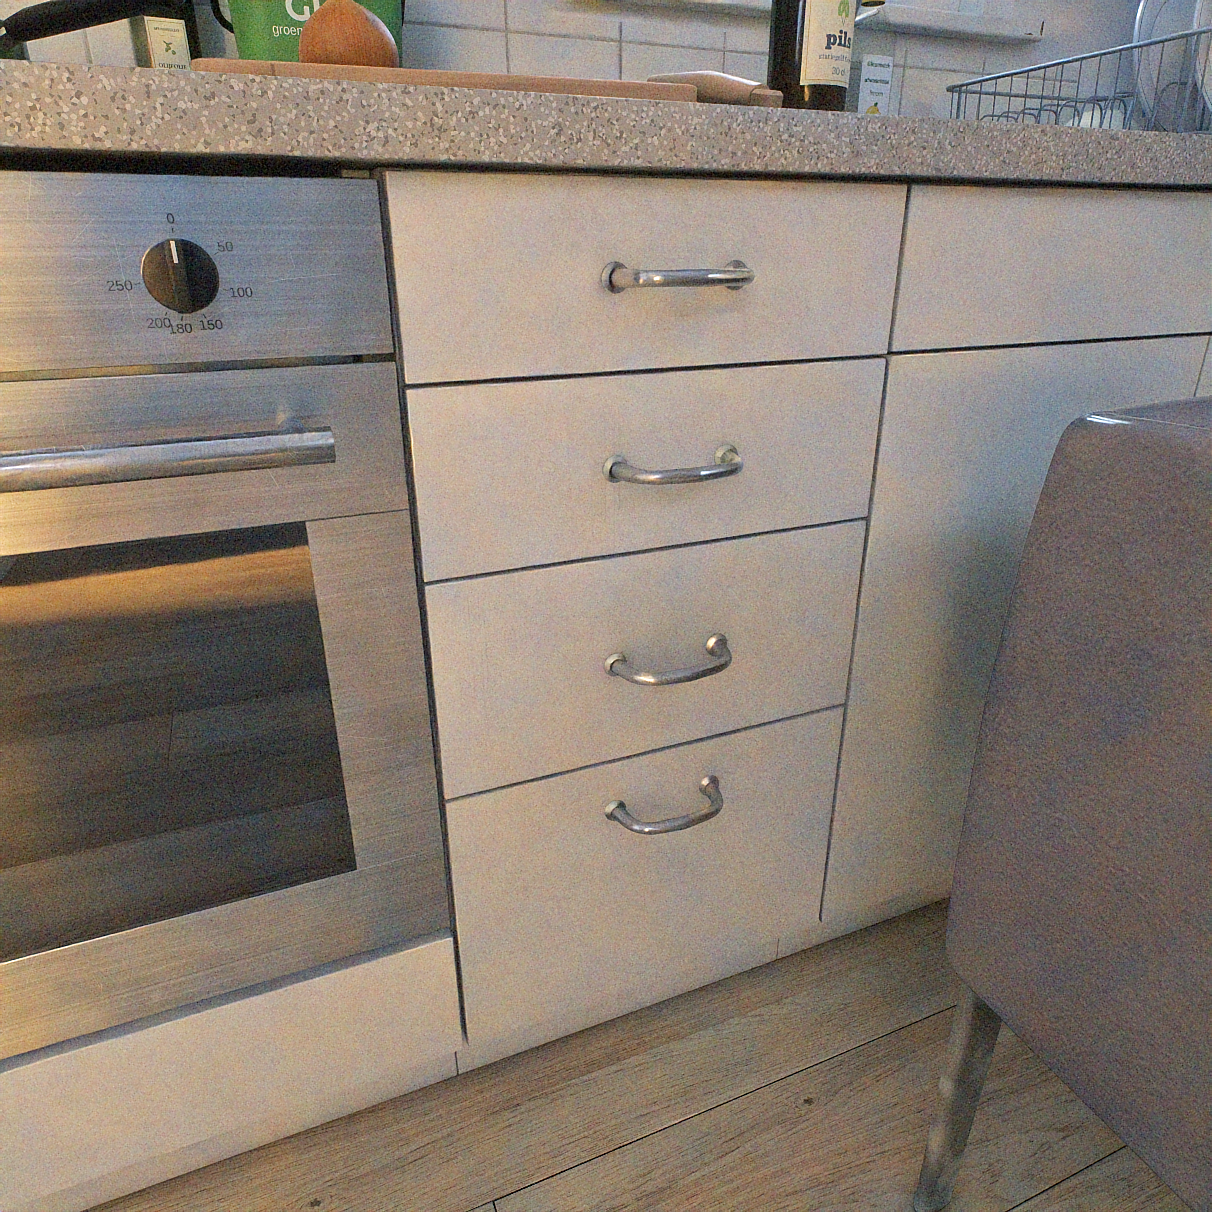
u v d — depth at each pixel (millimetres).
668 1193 785
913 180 671
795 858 875
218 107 446
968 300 706
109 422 497
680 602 702
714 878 838
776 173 599
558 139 517
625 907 804
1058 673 511
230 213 483
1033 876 551
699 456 659
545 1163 811
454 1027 773
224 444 472
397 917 706
